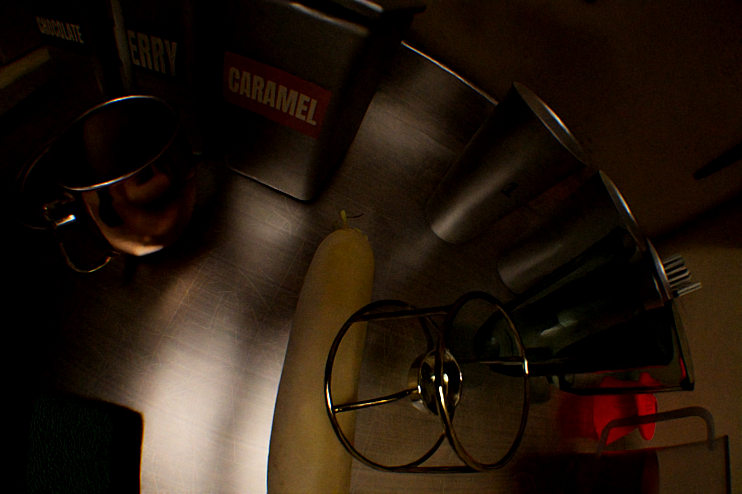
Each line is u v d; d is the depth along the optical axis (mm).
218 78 128
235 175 189
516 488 236
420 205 304
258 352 162
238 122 140
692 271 391
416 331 241
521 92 194
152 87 98
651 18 156
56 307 74
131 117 84
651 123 282
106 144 80
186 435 114
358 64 115
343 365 146
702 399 304
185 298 142
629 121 295
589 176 407
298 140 157
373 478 172
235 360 151
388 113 344
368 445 181
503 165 197
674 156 311
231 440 131
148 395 107
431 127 359
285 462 111
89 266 81
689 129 260
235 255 173
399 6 98
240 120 139
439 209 273
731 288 308
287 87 120
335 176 251
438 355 101
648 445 360
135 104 78
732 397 256
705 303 352
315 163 177
